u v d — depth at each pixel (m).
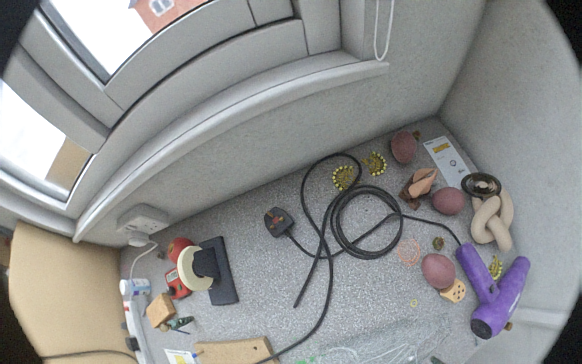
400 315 0.186
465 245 0.179
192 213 0.358
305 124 0.243
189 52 0.140
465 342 0.099
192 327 0.235
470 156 0.273
